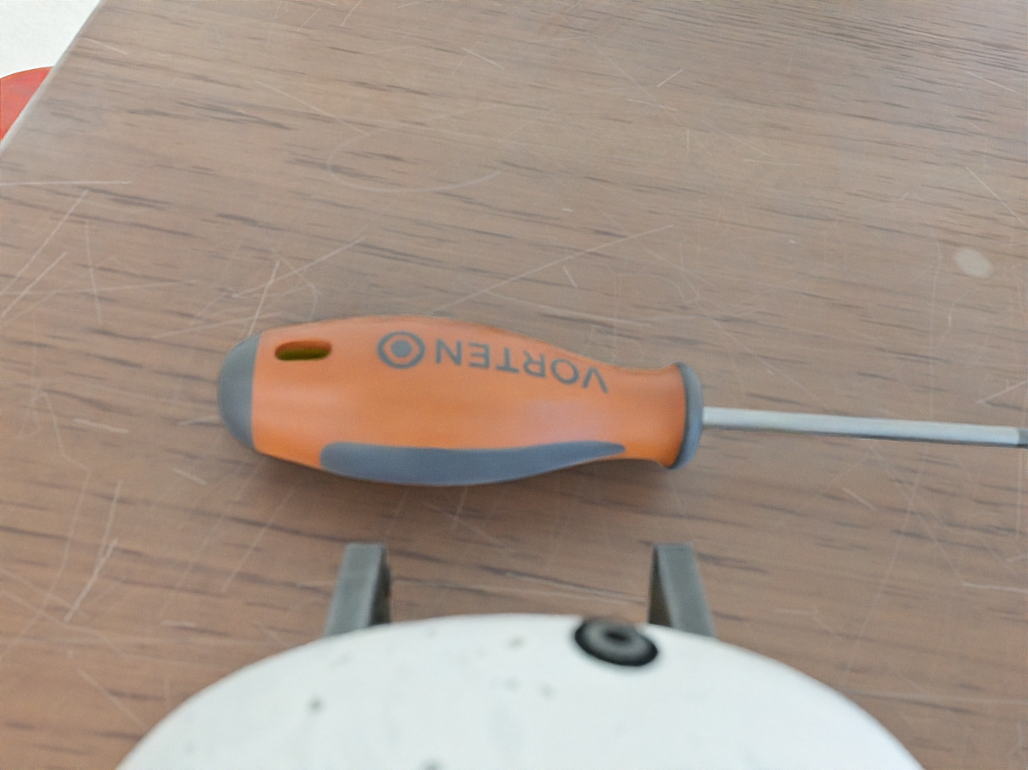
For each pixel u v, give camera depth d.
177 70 0.202
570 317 0.175
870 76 0.236
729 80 0.227
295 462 0.149
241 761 0.060
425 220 0.185
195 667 0.129
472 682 0.062
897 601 0.149
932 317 0.188
